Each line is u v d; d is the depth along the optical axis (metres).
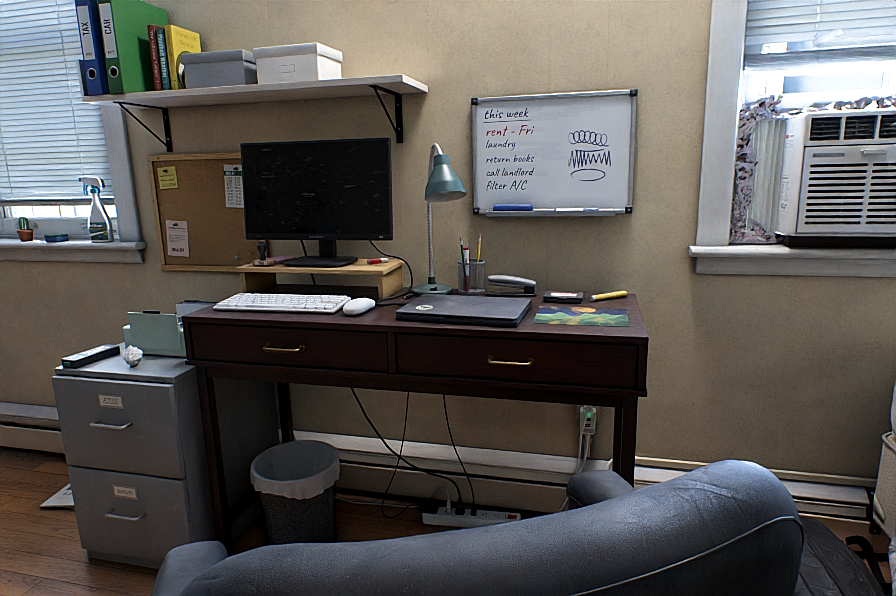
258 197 1.776
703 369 1.756
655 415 1.822
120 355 1.758
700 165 1.640
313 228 1.744
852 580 1.293
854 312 1.621
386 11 1.766
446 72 1.760
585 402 1.337
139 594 1.625
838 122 1.469
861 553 1.718
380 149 1.657
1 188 2.306
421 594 0.325
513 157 1.753
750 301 1.682
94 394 1.618
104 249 2.152
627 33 1.615
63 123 2.169
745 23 1.540
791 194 1.523
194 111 1.998
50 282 2.316
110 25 1.723
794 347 1.679
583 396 1.335
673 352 1.767
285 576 0.330
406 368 1.419
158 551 1.683
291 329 1.477
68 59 2.108
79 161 2.190
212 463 1.641
